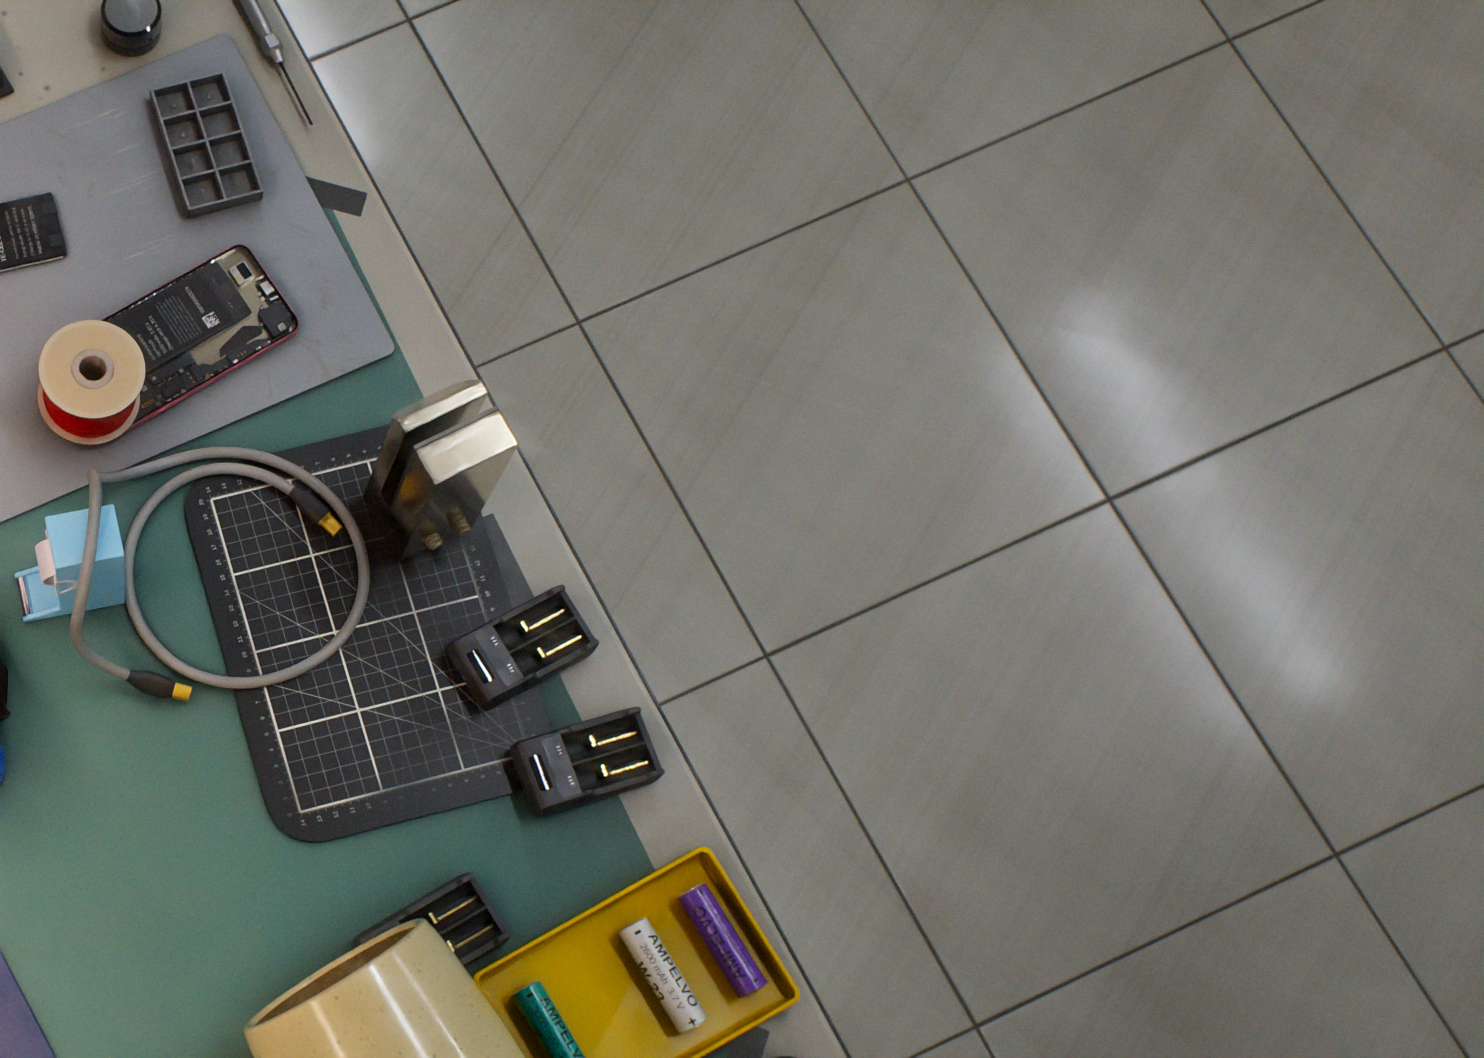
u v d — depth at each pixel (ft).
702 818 3.727
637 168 6.924
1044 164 6.916
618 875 3.698
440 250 6.845
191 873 3.706
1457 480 6.584
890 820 6.288
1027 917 6.201
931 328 6.749
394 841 3.719
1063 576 6.504
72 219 4.066
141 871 3.708
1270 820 6.279
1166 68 7.019
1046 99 6.985
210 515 3.888
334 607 3.835
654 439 6.648
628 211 6.879
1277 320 6.746
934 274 6.804
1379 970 6.150
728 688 6.410
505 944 3.665
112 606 3.850
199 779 3.755
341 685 3.792
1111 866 6.243
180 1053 3.616
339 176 4.100
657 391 6.695
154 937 3.674
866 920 6.202
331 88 7.022
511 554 3.872
